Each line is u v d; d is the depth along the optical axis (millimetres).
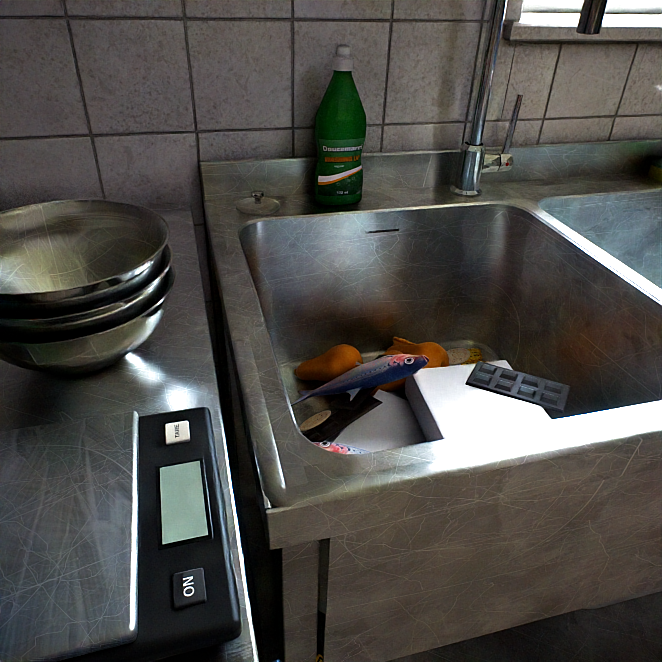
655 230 1032
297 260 874
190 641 300
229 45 785
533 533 517
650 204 997
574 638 1016
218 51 786
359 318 963
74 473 376
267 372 522
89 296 427
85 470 379
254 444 445
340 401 836
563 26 869
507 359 979
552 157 992
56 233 552
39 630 289
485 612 583
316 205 874
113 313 447
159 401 483
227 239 761
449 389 766
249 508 1233
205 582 325
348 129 808
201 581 323
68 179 828
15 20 707
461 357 980
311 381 939
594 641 1013
